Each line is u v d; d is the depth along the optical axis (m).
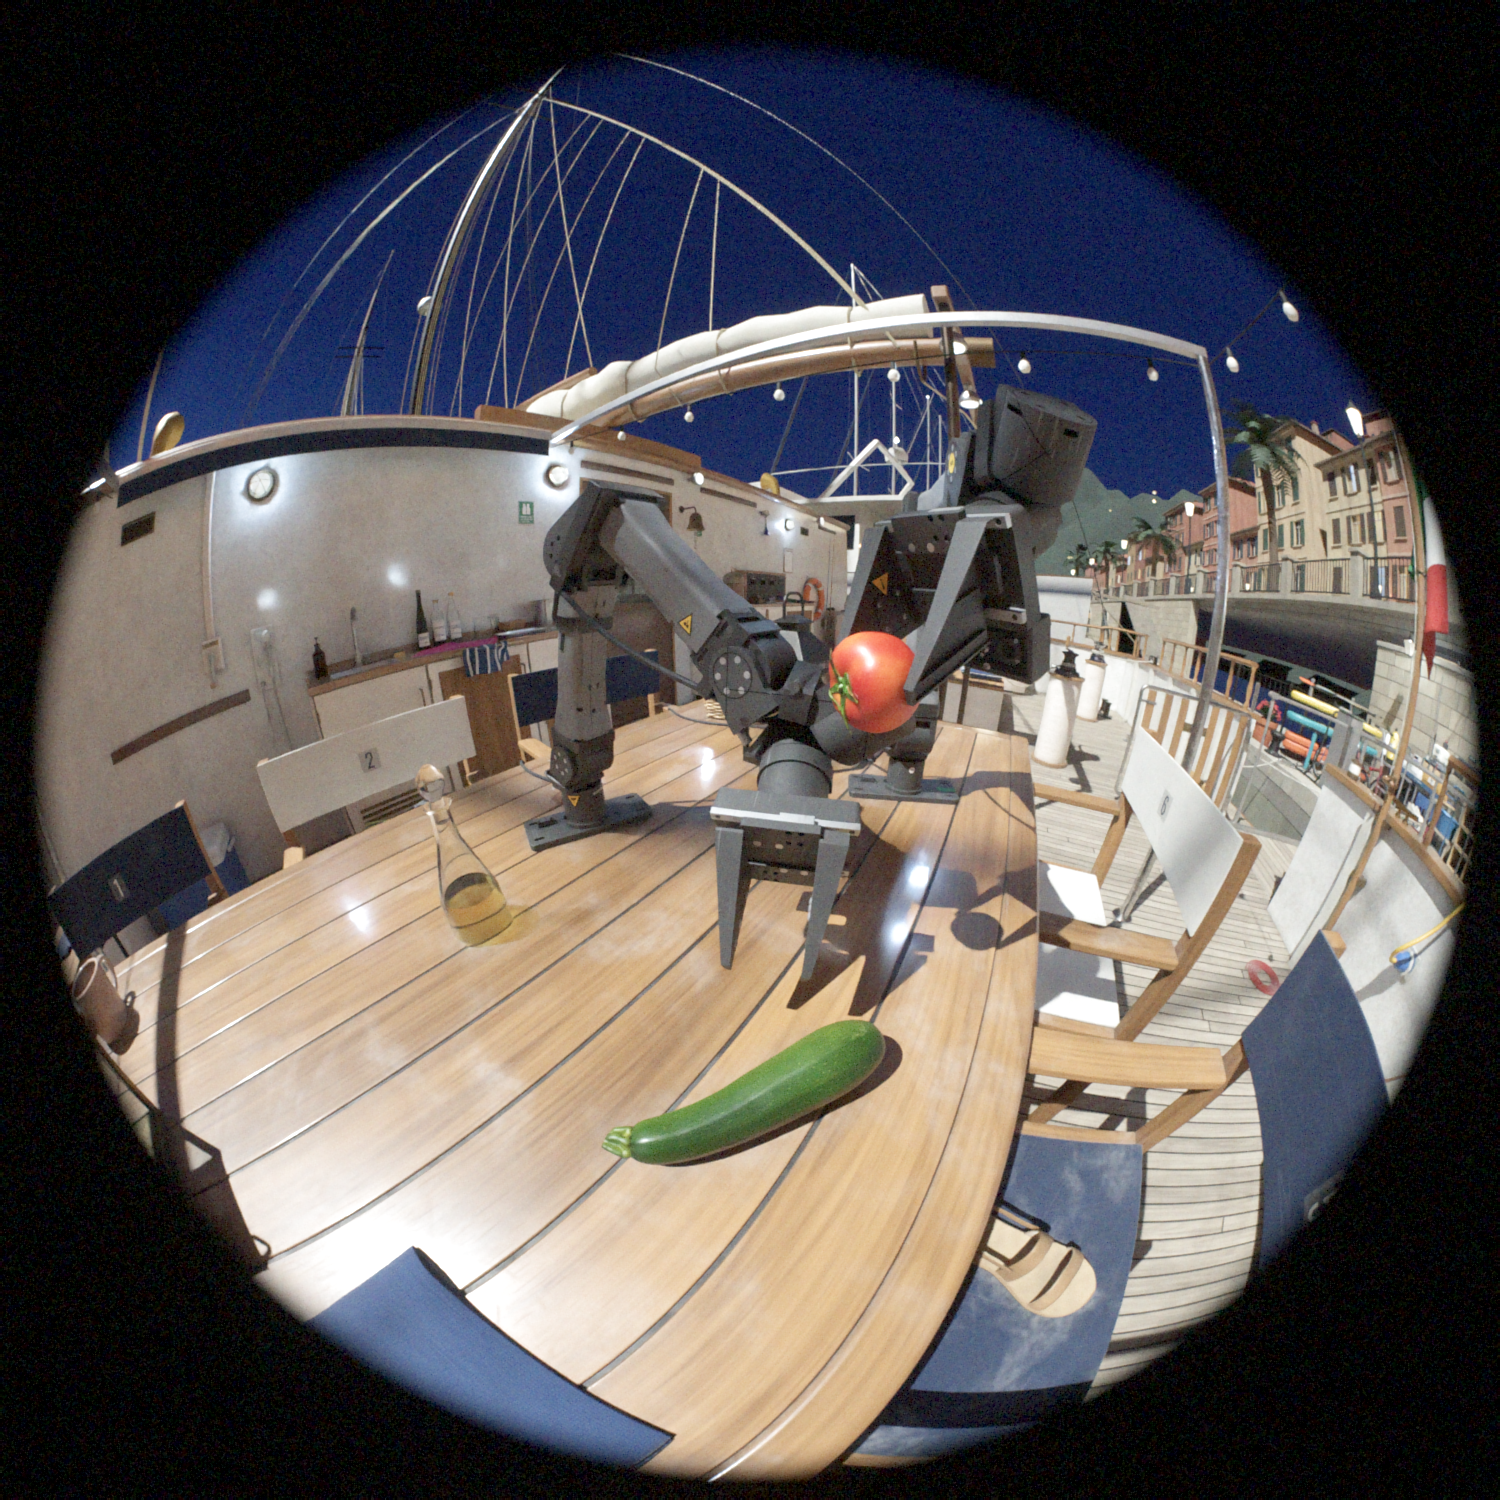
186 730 0.753
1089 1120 0.585
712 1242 0.140
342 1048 0.198
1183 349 0.427
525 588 2.404
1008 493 0.214
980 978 0.329
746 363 1.954
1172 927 1.107
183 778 0.751
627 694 1.431
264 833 1.214
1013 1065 0.239
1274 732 2.646
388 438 1.205
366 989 0.265
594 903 0.433
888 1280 0.108
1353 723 1.291
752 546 4.423
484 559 2.097
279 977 0.228
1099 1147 0.286
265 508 0.866
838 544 6.366
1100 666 3.609
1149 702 1.842
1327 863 0.605
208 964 0.179
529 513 2.246
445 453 1.626
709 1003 0.321
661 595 0.351
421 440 1.362
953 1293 0.089
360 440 1.083
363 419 1.063
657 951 0.375
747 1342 0.074
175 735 0.691
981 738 0.957
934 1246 0.123
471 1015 0.276
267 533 0.932
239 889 0.907
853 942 0.387
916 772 0.648
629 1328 0.076
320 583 1.293
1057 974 0.599
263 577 0.995
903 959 0.363
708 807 0.643
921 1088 0.238
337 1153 0.112
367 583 1.528
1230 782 1.616
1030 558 0.186
